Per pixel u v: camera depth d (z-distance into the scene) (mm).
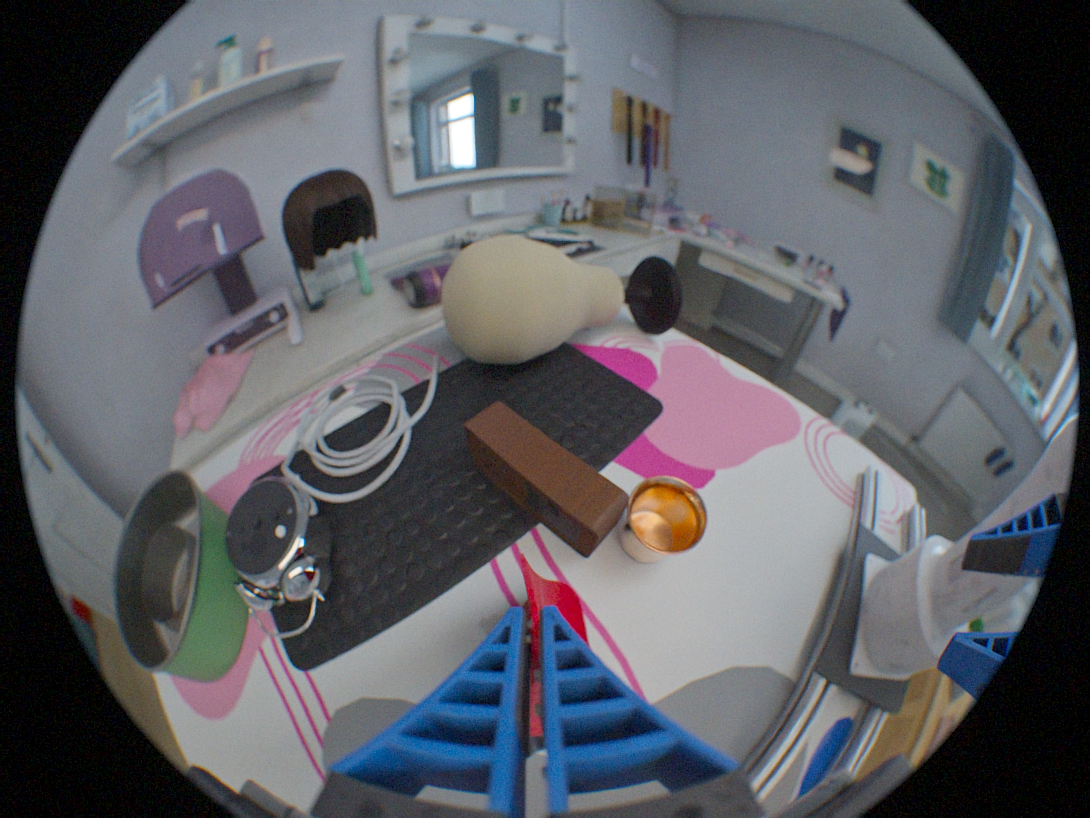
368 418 351
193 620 76
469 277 305
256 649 123
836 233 1087
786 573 205
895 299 936
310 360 491
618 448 325
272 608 141
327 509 254
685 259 1869
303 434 325
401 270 807
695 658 164
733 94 1021
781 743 66
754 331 1855
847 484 266
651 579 223
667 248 1214
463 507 272
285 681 112
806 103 738
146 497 129
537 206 1188
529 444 243
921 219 568
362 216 518
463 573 224
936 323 726
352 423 344
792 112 845
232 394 401
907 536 173
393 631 180
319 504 256
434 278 583
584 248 926
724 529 251
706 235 1286
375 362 444
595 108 1034
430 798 64
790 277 957
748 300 1784
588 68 856
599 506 204
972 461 540
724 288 1881
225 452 289
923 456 975
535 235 750
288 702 96
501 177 989
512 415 266
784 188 1195
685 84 1172
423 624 189
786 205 1247
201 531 132
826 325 1407
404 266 832
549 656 54
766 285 1089
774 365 1745
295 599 148
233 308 500
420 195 825
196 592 94
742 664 150
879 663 69
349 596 193
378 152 639
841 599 144
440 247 978
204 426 342
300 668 127
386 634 177
